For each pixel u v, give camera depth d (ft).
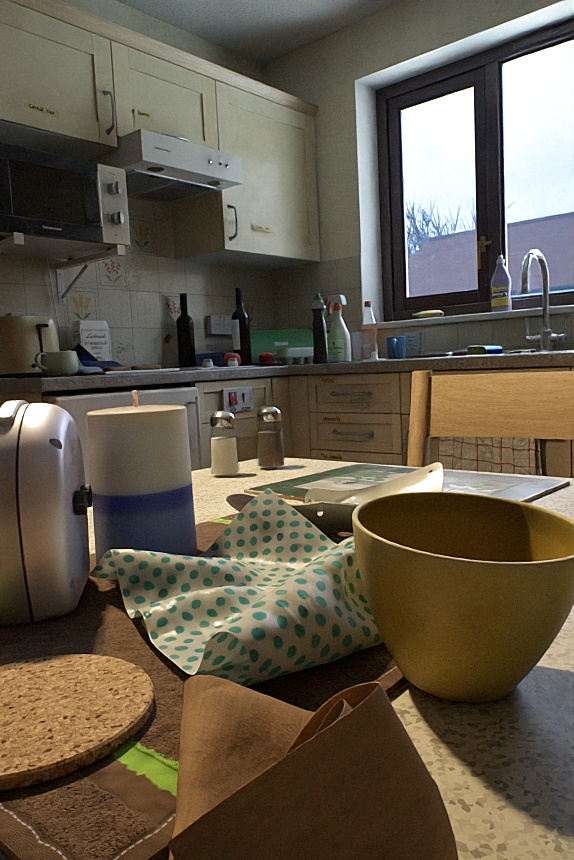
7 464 1.224
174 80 8.294
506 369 6.765
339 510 1.616
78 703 0.913
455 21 8.755
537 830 0.678
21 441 1.249
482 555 1.104
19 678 0.997
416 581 0.845
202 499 2.471
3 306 7.803
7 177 6.516
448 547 1.119
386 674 0.999
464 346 9.108
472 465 6.890
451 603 0.832
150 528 1.577
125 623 1.252
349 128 9.976
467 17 8.646
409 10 9.159
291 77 10.577
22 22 6.827
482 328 8.915
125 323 9.065
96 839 0.676
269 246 9.648
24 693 0.949
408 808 0.518
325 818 0.493
